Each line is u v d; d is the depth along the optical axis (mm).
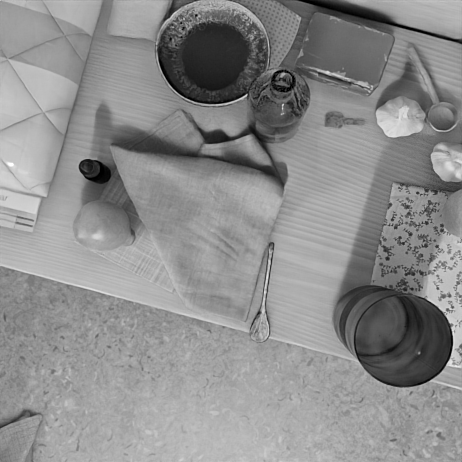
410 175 895
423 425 1674
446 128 892
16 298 1688
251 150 880
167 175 869
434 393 1677
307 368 1680
